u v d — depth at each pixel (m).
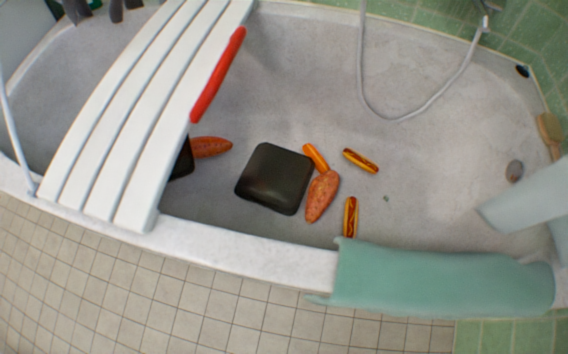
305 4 0.702
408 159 0.978
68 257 0.894
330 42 0.735
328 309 0.869
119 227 0.412
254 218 0.875
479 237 0.666
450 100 0.775
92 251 0.914
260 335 0.825
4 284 0.800
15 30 0.572
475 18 0.598
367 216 0.888
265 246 0.411
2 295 0.776
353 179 0.947
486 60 0.646
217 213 0.877
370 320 0.853
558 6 0.445
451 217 0.804
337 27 0.687
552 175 0.224
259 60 0.845
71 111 0.820
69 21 0.707
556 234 0.332
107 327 0.795
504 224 0.324
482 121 0.736
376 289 0.372
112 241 0.938
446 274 0.375
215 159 0.967
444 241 0.783
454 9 0.598
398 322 0.848
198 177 0.934
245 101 1.012
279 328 0.838
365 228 0.869
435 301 0.364
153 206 0.403
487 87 0.665
